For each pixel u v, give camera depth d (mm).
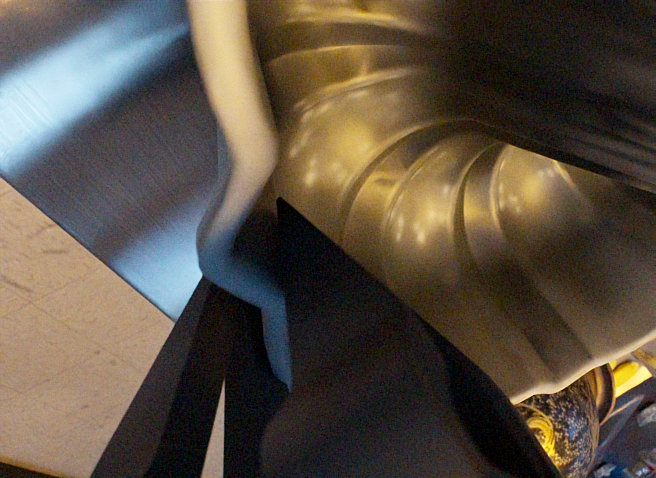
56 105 130
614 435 1079
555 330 204
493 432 70
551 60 119
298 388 54
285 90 141
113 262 174
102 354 1445
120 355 1481
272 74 138
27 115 129
